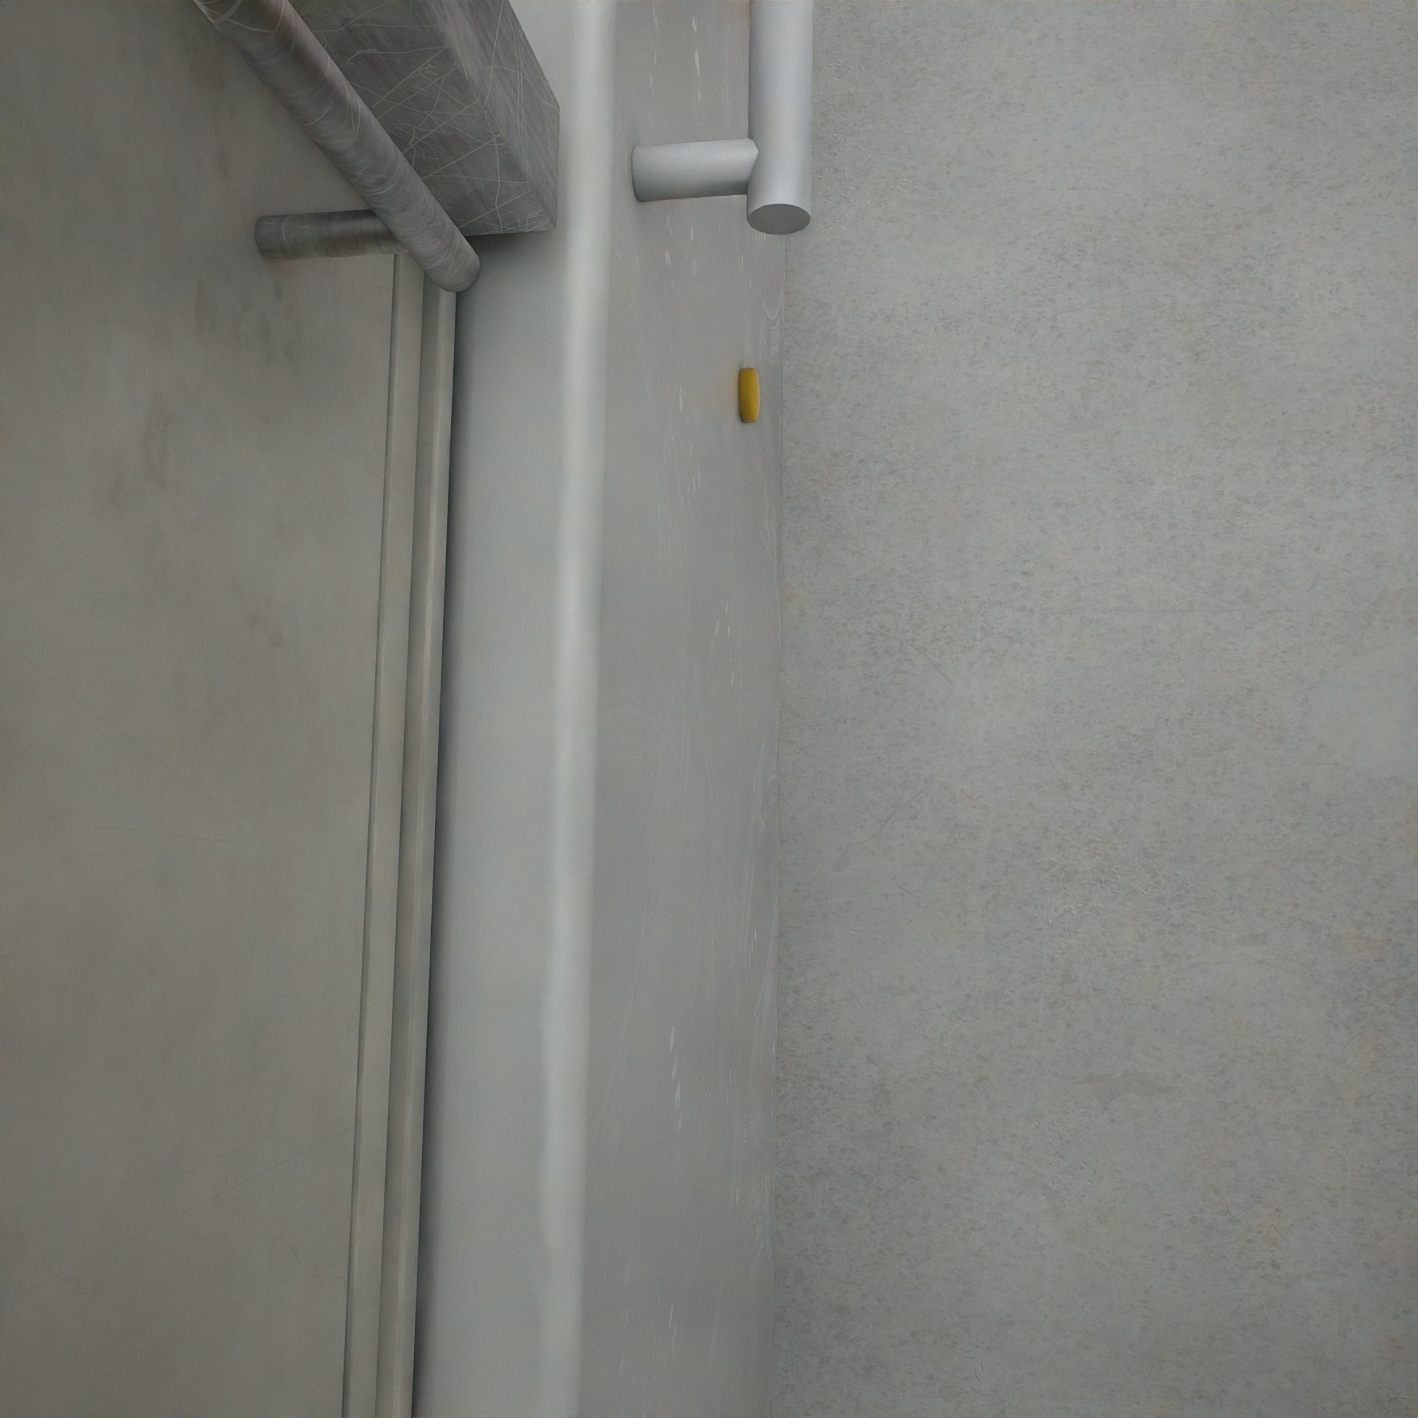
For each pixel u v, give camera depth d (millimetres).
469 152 327
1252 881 958
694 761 545
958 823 998
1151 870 971
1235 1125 941
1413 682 955
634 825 426
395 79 295
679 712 509
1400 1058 928
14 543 201
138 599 234
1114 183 1034
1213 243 1015
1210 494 994
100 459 223
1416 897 938
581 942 365
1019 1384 946
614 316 398
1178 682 983
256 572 276
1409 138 999
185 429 249
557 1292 351
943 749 1007
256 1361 276
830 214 1071
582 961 365
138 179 234
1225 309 1008
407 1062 349
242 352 270
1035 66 1056
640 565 436
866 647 1026
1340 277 996
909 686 1017
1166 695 983
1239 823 964
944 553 1024
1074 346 1025
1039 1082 967
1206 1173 941
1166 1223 942
